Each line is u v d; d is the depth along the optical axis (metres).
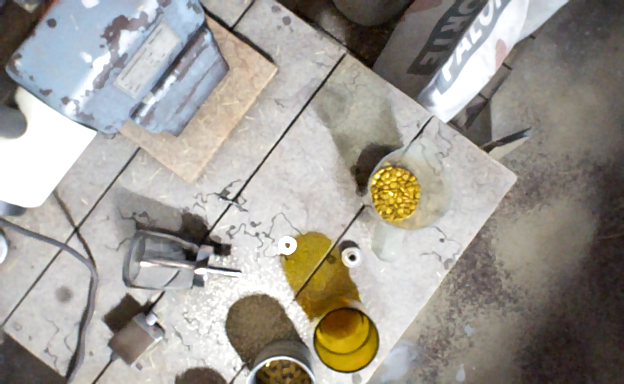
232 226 0.537
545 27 1.358
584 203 1.336
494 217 1.335
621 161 1.341
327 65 0.544
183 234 0.537
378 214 0.507
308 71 0.544
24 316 0.533
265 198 0.538
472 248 1.330
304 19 1.239
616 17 1.358
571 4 1.360
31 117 0.327
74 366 0.531
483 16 0.748
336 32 1.237
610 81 1.350
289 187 0.539
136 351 0.502
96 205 0.539
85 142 0.368
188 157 0.520
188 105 0.486
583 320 1.321
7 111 0.306
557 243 1.331
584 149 1.342
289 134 0.541
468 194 0.538
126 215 0.538
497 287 1.325
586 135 1.344
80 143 0.361
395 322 0.532
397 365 1.318
